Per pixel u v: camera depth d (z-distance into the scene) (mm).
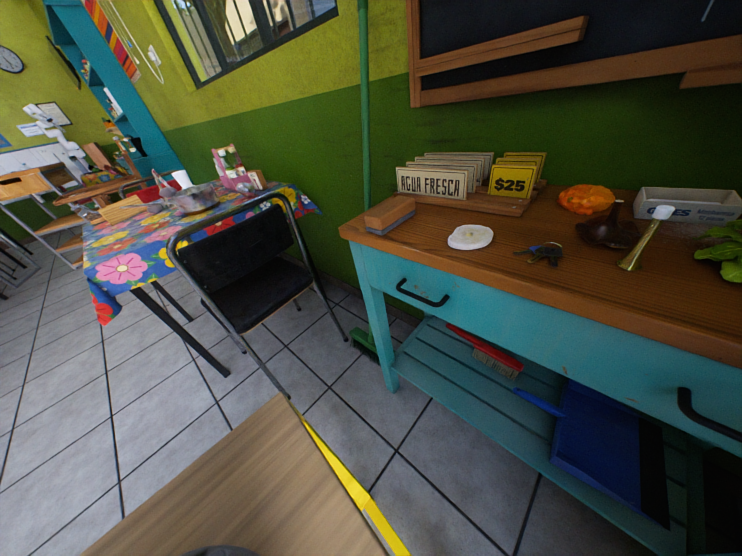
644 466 578
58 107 3785
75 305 2114
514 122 529
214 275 738
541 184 514
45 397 1355
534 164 474
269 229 814
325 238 1416
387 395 1040
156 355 1466
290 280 1033
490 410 733
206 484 251
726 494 669
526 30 426
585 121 457
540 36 394
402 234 479
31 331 1908
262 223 785
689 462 589
